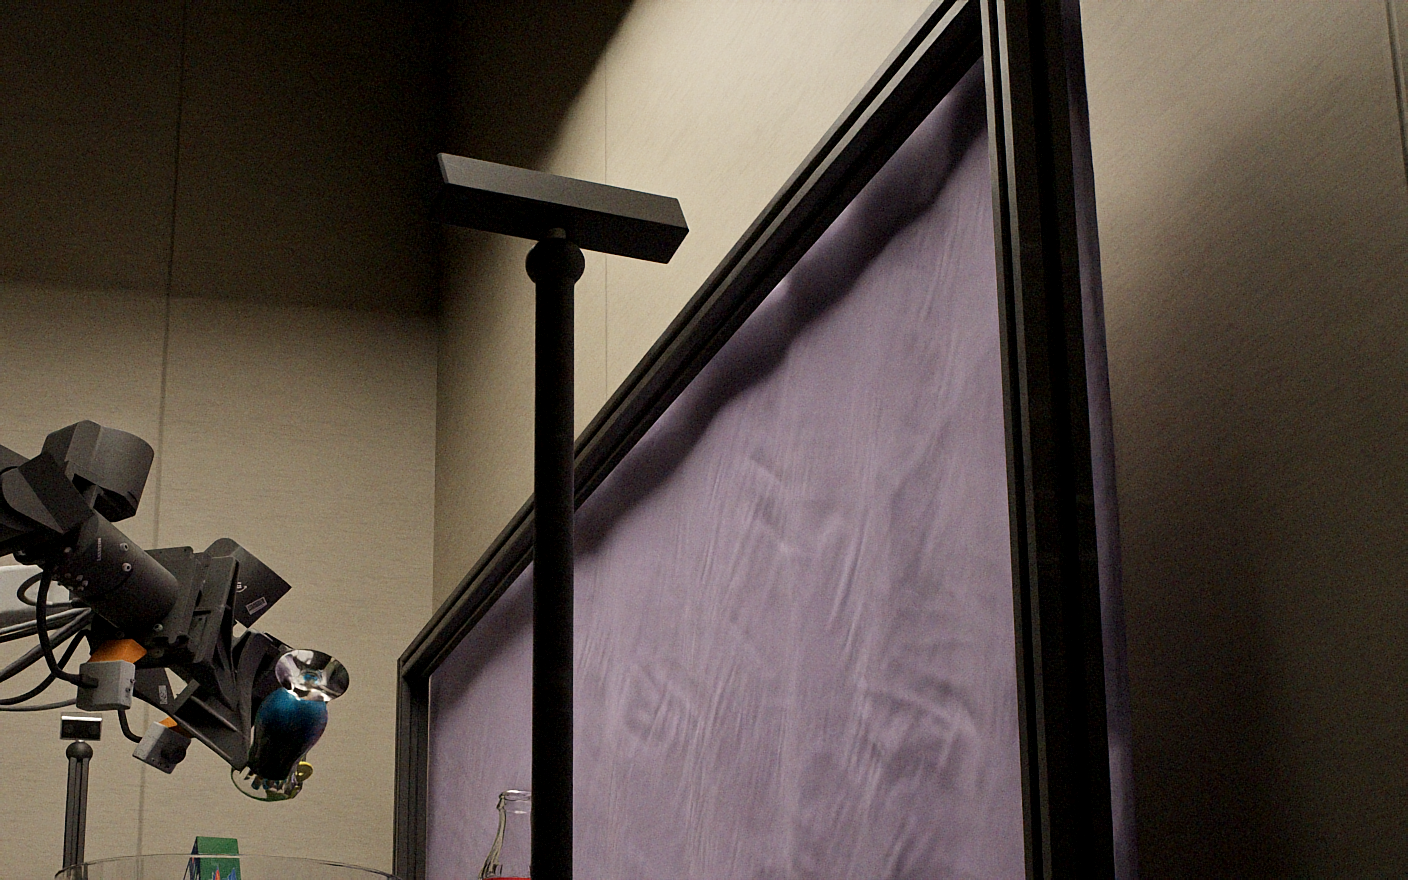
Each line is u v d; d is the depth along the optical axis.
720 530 1.722
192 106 3.107
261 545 2.977
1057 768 1.111
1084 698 1.123
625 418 1.880
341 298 3.083
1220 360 1.217
